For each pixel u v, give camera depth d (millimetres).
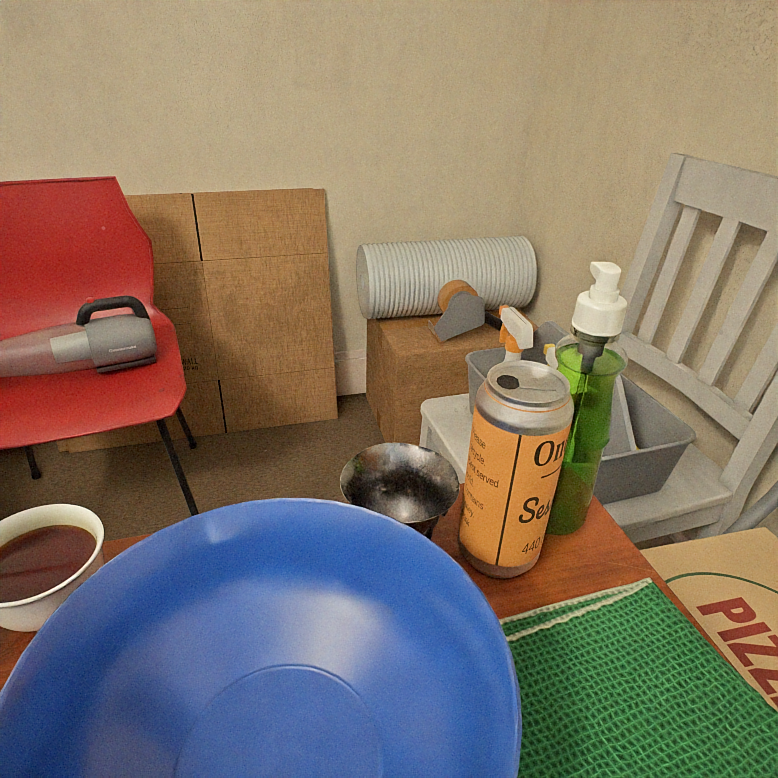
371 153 1645
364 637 385
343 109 1566
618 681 377
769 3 950
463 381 1648
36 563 404
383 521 377
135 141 1483
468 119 1663
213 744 343
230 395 1796
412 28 1506
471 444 413
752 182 931
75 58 1363
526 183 1785
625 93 1308
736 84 1028
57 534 426
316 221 1675
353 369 1991
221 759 336
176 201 1565
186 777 327
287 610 398
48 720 296
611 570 465
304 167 1620
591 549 484
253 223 1634
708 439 1189
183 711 352
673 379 1103
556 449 384
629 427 875
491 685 304
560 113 1564
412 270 1610
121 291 1414
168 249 1603
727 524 1016
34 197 1290
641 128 1271
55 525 433
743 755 340
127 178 1524
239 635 387
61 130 1431
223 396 1791
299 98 1526
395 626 381
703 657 391
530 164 1748
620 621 415
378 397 1833
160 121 1474
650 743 344
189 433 1718
